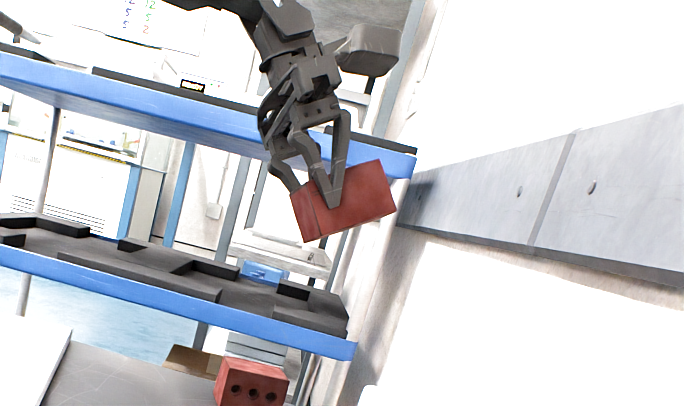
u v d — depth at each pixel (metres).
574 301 0.506
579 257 0.477
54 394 0.637
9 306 2.761
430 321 0.922
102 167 3.565
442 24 1.598
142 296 1.164
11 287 3.104
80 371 0.723
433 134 1.305
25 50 1.100
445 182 0.978
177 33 4.094
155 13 4.085
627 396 0.402
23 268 1.184
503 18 0.993
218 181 4.286
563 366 0.495
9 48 1.102
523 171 0.645
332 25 2.200
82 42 1.235
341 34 2.280
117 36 4.117
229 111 1.070
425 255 1.071
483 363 0.666
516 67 0.848
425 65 1.645
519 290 0.624
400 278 1.229
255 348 2.160
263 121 0.616
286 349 2.142
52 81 1.099
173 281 1.172
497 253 0.718
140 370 0.781
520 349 0.583
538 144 0.623
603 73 0.571
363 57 0.564
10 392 0.568
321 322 1.150
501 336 0.638
